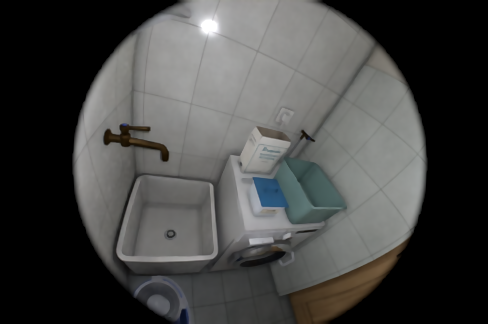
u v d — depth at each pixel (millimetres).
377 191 594
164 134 747
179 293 644
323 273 746
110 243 517
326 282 798
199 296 850
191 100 666
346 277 703
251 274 1072
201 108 702
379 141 611
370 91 662
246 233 600
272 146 736
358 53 655
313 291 858
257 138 699
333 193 753
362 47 634
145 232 891
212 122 763
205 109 709
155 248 852
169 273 794
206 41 524
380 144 606
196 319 743
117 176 568
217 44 540
